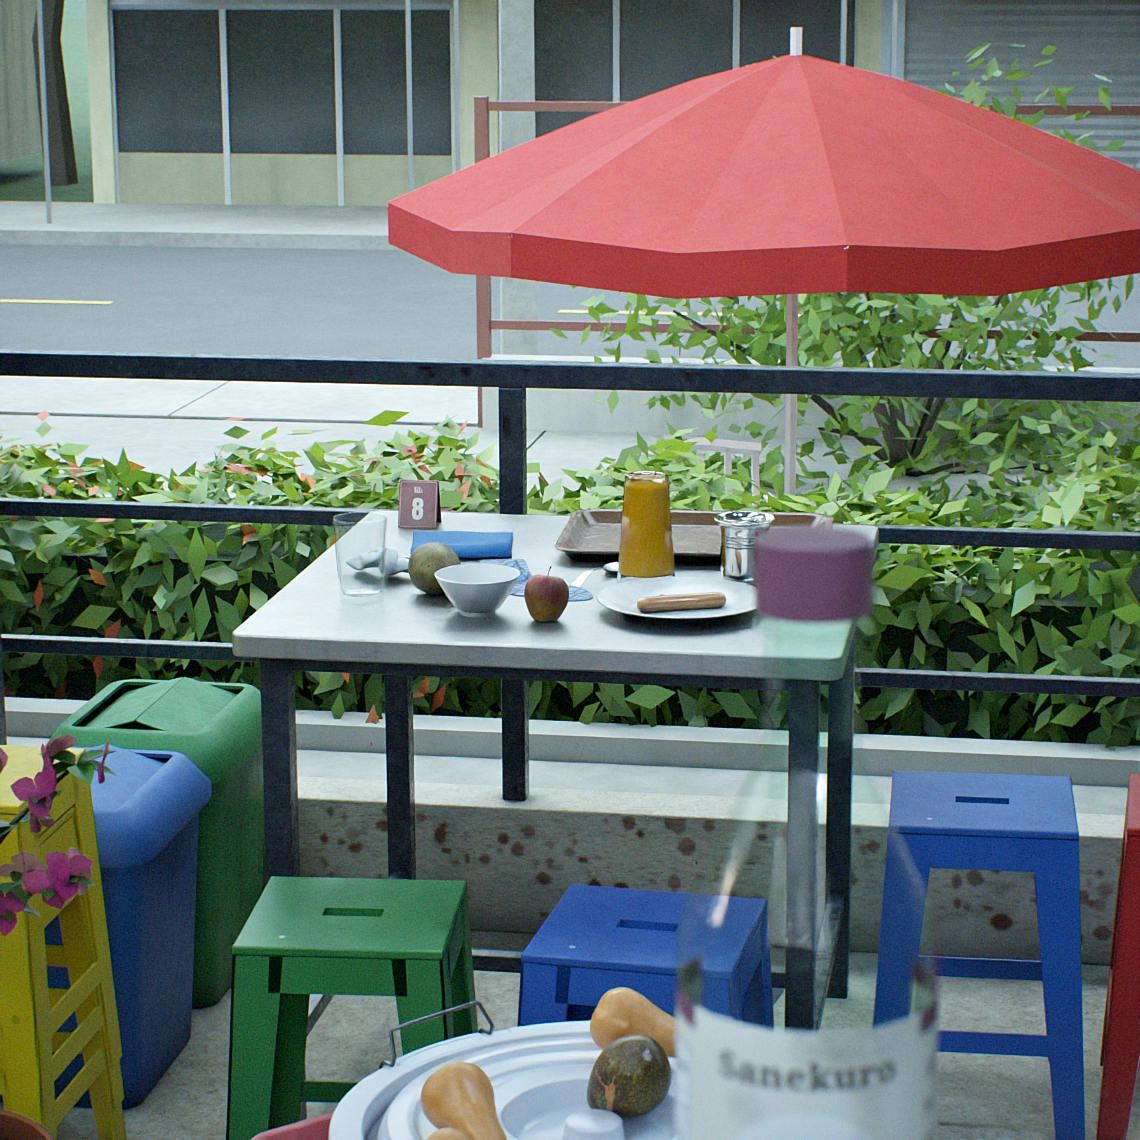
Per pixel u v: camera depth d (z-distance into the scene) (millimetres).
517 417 4515
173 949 4092
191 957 4192
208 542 5840
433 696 5842
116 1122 3846
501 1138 2512
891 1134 753
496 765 5620
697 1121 765
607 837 4609
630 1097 2622
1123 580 5483
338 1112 2647
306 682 6005
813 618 735
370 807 4667
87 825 3736
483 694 5893
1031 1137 3879
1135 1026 3831
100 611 5970
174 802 4017
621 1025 2724
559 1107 2693
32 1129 3315
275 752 3694
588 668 3563
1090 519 5627
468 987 3570
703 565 4010
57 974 3935
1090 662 5502
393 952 3347
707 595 3729
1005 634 5591
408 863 4453
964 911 4534
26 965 3526
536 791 4713
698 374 4449
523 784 4655
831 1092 744
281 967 3362
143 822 3898
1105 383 4344
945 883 4529
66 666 6031
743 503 6119
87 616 5978
